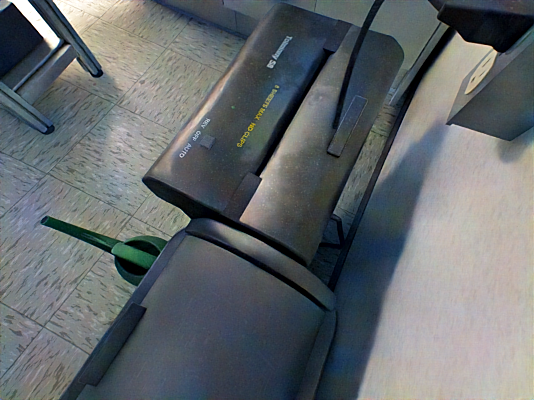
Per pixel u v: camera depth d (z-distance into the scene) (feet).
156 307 1.053
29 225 2.756
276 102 1.274
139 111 3.286
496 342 0.572
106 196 2.863
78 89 3.408
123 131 3.176
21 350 2.363
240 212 1.066
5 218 2.787
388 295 1.129
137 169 2.983
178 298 1.017
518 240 0.630
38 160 3.032
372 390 0.949
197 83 3.454
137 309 1.083
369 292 1.360
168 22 3.865
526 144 0.766
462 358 0.634
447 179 1.101
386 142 3.050
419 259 1.009
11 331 2.416
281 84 1.316
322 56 1.409
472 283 0.699
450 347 0.680
